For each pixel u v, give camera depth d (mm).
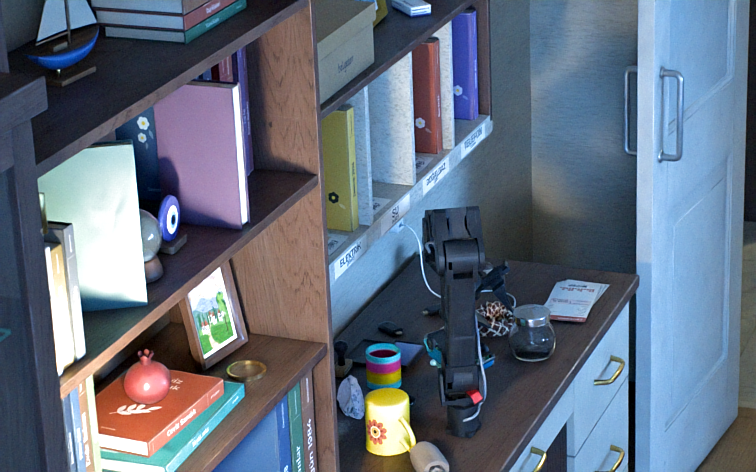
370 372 4004
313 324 3410
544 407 3915
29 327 2381
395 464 3723
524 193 5443
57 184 2748
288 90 3269
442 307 3991
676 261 4865
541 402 3934
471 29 4256
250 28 3024
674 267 4858
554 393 3969
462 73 4299
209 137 3049
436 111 4104
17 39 2976
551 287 4455
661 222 4719
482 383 3803
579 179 5440
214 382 3176
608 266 5498
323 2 3744
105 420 3069
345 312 4340
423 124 4124
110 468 3019
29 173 2338
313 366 3369
